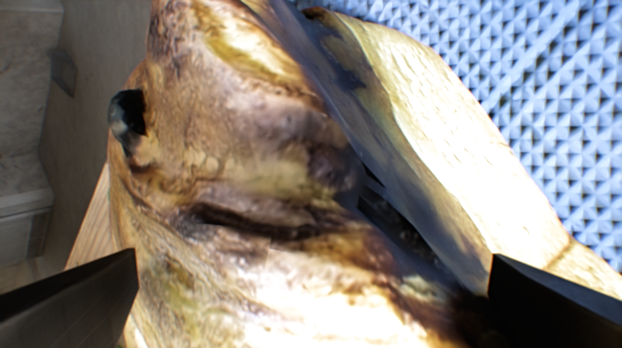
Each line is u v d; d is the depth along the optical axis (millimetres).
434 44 192
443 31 188
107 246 542
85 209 3430
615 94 150
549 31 160
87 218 575
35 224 4127
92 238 577
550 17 159
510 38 170
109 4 2441
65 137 3429
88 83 2880
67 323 74
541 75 165
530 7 163
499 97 177
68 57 3007
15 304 67
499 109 178
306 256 78
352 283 77
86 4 2659
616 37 146
